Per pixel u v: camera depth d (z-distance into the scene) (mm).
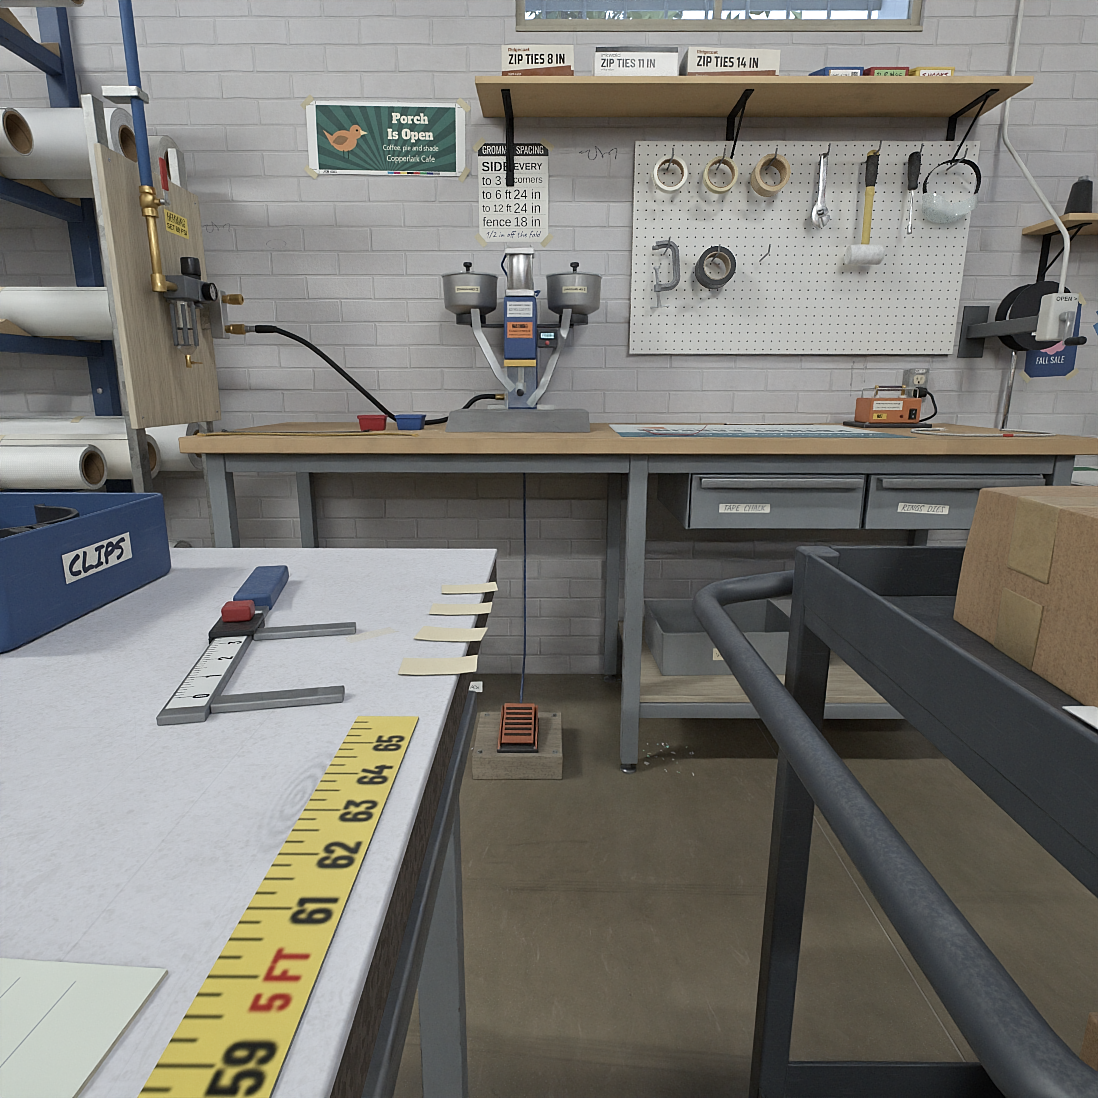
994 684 367
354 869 231
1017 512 512
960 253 2141
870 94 1914
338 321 2218
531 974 1221
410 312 2211
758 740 2027
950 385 2256
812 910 1371
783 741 402
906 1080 804
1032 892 1420
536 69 1897
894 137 2089
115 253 1512
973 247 2159
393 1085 275
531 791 1771
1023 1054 206
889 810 1694
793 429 1923
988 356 2234
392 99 2071
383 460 1667
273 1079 161
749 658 500
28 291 1844
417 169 2112
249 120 2086
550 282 2013
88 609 489
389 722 331
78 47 2043
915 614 617
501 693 2333
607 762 1907
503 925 1331
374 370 2253
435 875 376
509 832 1608
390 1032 279
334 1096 170
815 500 1679
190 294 1683
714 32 2028
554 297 2011
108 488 2295
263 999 182
